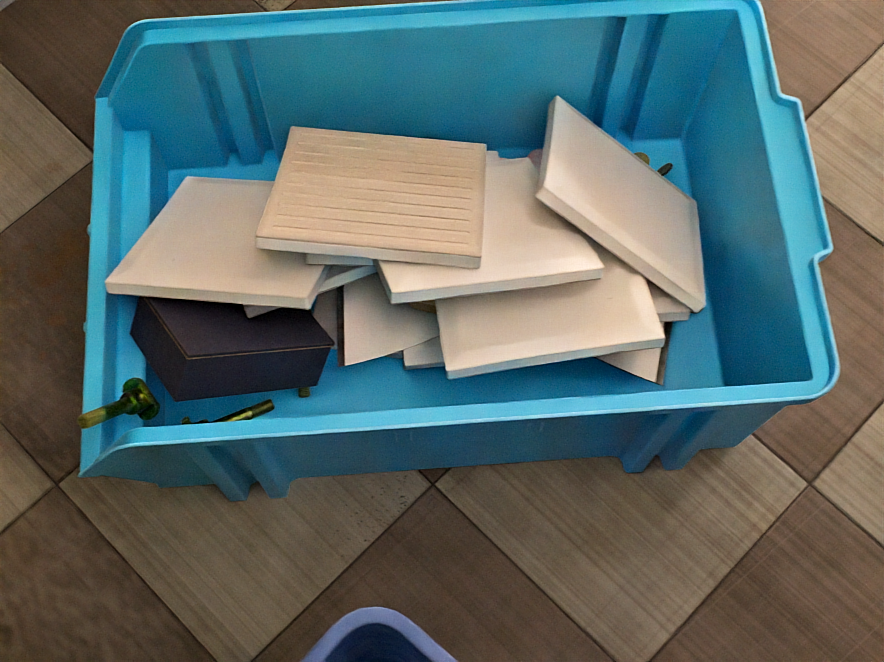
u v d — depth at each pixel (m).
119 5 0.988
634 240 0.774
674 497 0.828
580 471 0.835
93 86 0.957
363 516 0.823
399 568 0.809
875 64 0.965
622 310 0.756
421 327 0.838
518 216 0.783
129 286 0.763
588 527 0.820
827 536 0.817
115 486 0.831
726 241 0.833
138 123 0.857
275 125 0.873
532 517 0.822
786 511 0.825
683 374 0.859
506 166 0.836
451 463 0.819
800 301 0.699
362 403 0.851
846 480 0.832
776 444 0.843
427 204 0.762
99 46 0.972
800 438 0.844
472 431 0.730
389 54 0.800
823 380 0.680
